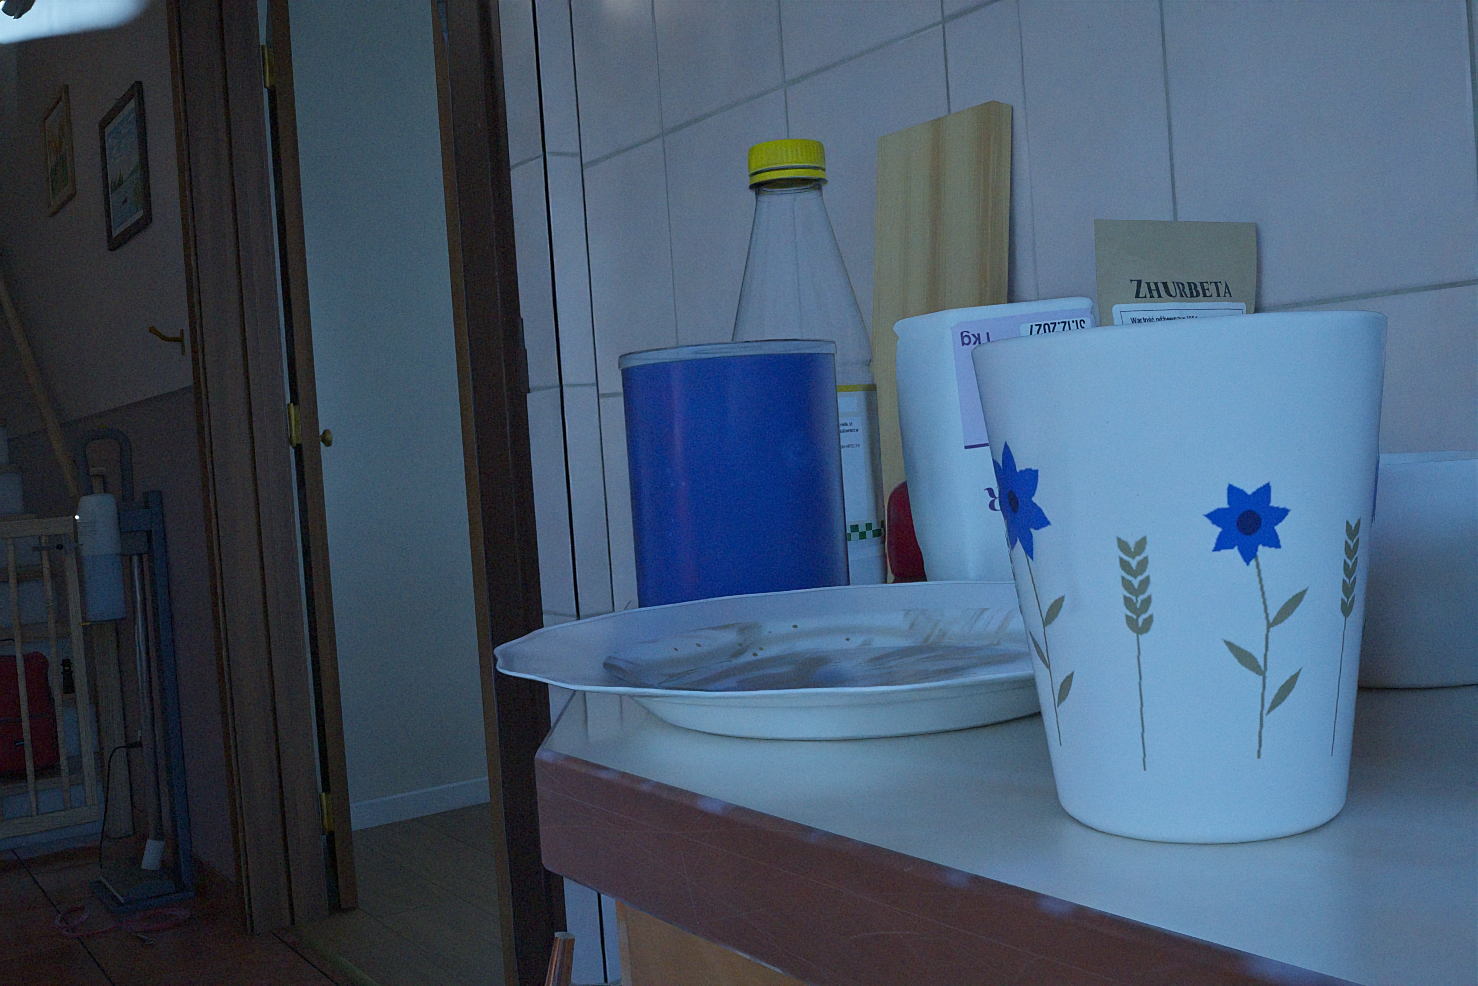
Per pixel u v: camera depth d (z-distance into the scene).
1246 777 0.285
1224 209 0.909
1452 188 0.786
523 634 1.668
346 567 3.772
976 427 0.698
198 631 3.139
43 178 4.287
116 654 3.843
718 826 0.353
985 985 0.279
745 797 0.358
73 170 3.886
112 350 3.650
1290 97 0.864
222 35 2.946
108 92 3.488
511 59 1.605
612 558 1.587
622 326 1.532
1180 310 0.836
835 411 0.659
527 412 1.638
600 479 1.586
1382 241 0.822
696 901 0.365
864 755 0.395
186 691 3.273
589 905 1.605
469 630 3.968
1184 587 0.281
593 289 1.577
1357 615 0.294
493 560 1.717
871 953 0.307
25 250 4.641
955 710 0.406
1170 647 0.284
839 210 1.222
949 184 1.073
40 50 4.195
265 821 2.977
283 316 3.685
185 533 3.167
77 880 3.446
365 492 3.804
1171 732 0.287
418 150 3.900
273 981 2.674
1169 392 0.275
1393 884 0.258
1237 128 0.896
